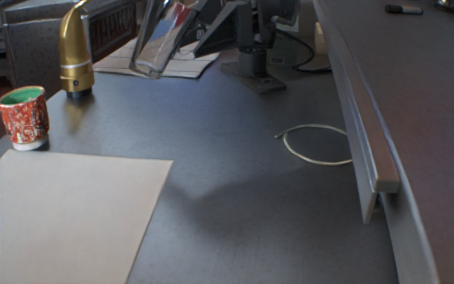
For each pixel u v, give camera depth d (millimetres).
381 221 446
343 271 379
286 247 412
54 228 425
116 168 539
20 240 402
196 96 762
